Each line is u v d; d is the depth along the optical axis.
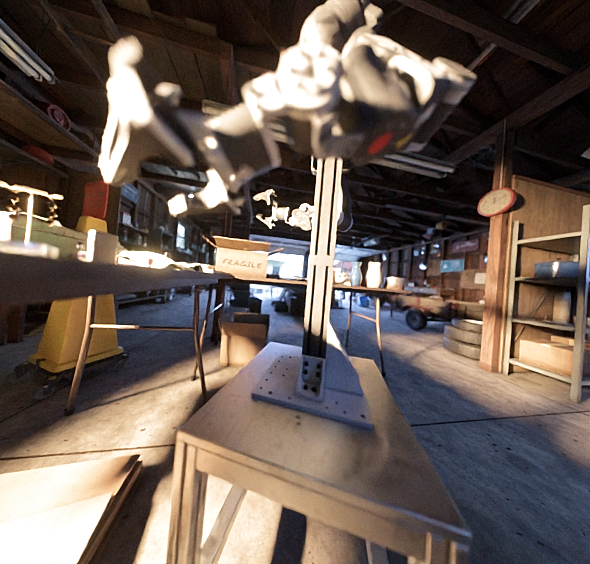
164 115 0.120
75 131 1.959
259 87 0.143
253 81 2.082
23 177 1.899
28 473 0.520
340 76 0.139
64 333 0.982
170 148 0.130
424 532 0.199
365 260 9.780
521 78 2.271
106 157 0.145
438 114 0.233
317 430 0.303
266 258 1.336
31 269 0.121
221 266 1.265
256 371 0.477
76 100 2.085
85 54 1.291
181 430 0.281
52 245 0.436
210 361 1.422
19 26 1.463
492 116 2.706
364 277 9.727
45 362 0.968
